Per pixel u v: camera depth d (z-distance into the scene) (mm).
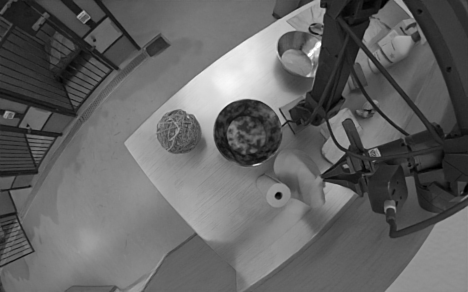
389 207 108
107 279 1248
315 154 445
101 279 1246
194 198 437
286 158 358
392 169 126
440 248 110
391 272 146
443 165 99
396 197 116
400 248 162
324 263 259
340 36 153
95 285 1237
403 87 462
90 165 1337
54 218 1291
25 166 1174
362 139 448
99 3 743
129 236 1291
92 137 1356
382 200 122
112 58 1235
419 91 363
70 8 619
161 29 1434
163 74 1395
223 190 439
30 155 1307
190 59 1404
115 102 1379
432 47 76
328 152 426
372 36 474
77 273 1243
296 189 333
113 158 1342
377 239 210
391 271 147
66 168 1334
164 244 1289
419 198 146
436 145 113
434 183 118
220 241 428
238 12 1445
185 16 1444
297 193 336
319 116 311
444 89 275
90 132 1360
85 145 1351
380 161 169
